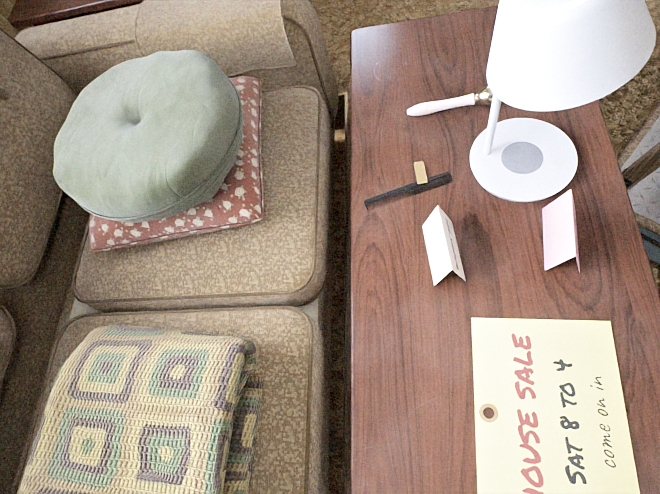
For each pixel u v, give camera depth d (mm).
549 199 733
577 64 466
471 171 787
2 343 762
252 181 773
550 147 754
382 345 693
